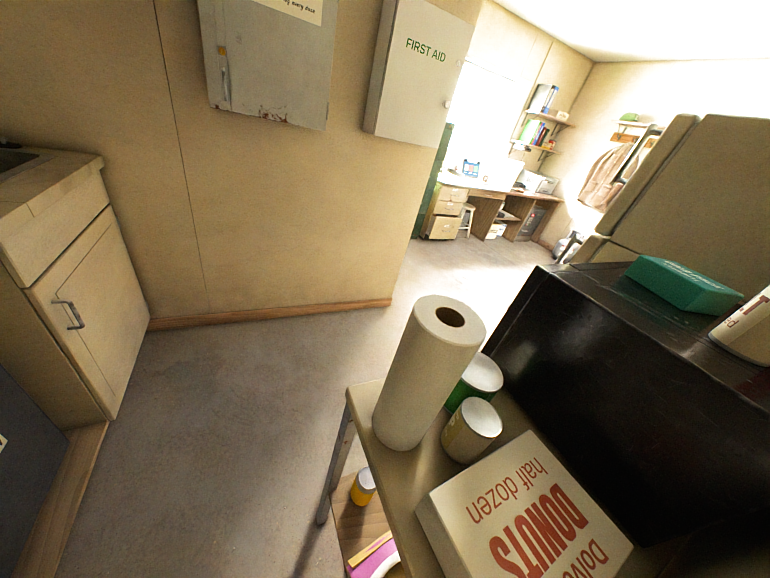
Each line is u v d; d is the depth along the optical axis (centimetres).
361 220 156.4
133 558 79.9
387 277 192.8
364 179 142.3
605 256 89.7
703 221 70.1
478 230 399.1
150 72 90.3
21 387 72.4
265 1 79.1
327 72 94.9
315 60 91.6
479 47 294.6
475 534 32.9
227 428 114.3
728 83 264.7
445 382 34.5
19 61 79.0
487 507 35.6
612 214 87.3
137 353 121.1
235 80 86.8
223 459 105.0
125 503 89.0
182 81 94.5
